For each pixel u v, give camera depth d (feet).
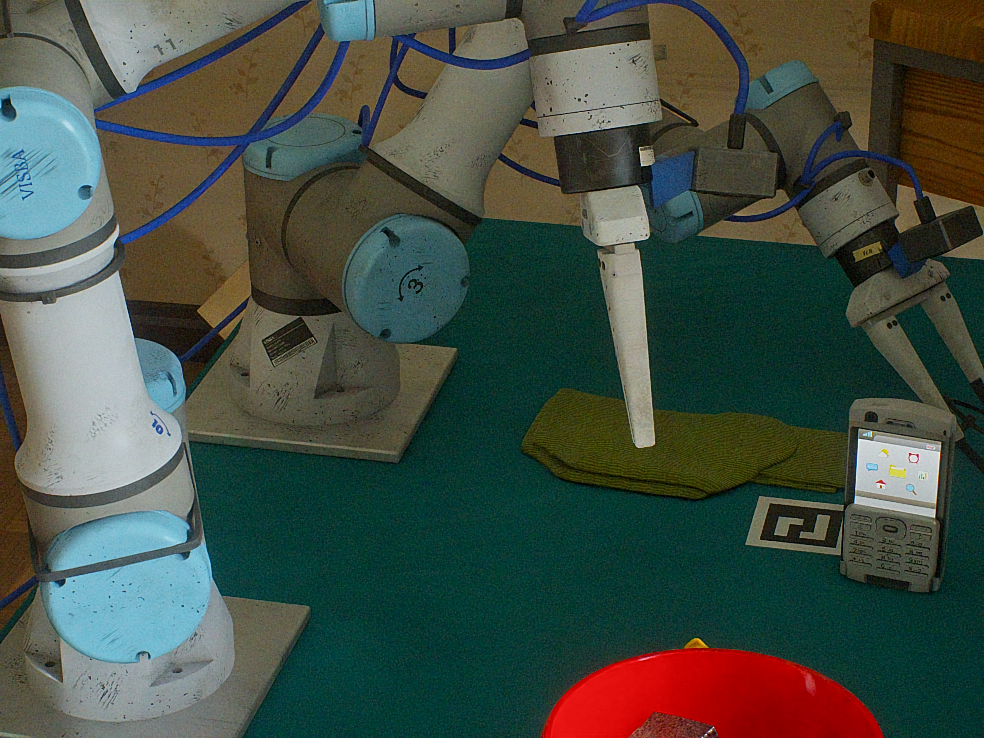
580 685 4.168
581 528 5.552
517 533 5.535
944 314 5.967
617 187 4.041
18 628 5.141
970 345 5.967
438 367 6.222
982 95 7.442
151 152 12.212
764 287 6.713
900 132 7.664
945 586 5.313
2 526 11.128
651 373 6.249
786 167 5.894
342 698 4.952
